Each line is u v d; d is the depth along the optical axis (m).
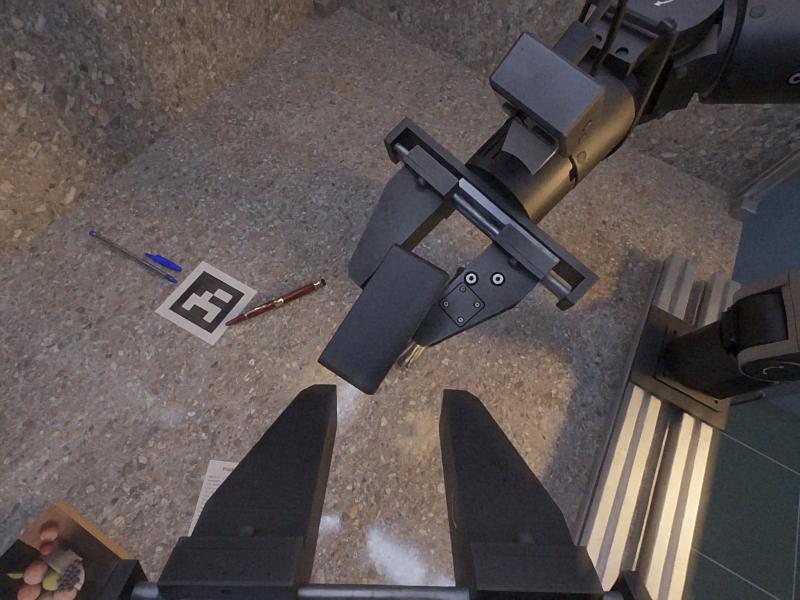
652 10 0.213
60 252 0.562
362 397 0.529
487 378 0.560
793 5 0.203
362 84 0.775
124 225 0.591
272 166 0.668
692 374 0.513
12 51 0.448
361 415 0.519
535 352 0.585
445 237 0.651
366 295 0.190
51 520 0.423
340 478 0.486
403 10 0.808
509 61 0.168
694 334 0.510
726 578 1.201
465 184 0.239
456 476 0.144
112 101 0.568
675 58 0.221
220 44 0.678
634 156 0.782
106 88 0.552
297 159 0.681
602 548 0.458
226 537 0.115
